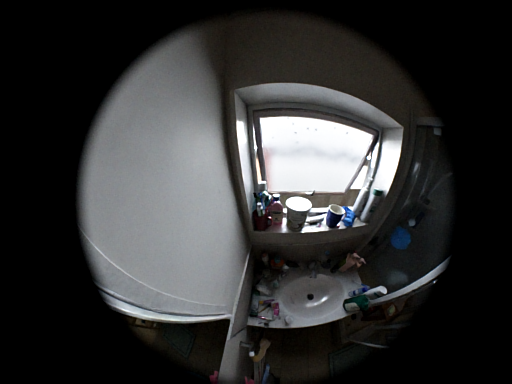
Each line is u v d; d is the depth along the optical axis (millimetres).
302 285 515
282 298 404
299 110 281
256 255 603
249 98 224
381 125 180
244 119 279
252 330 290
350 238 445
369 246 526
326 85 125
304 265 596
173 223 98
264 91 189
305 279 518
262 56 92
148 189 59
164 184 84
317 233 425
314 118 299
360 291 226
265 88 173
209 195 194
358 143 332
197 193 155
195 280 110
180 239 106
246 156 340
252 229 445
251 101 247
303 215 373
